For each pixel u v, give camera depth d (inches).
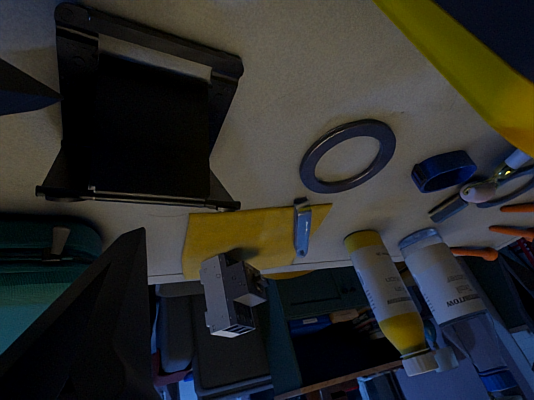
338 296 68.38
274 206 11.58
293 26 6.11
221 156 8.67
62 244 7.85
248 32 5.99
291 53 6.58
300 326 63.69
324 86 7.52
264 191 10.61
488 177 14.01
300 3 5.78
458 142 11.01
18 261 7.72
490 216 18.58
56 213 8.97
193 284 70.54
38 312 8.05
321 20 6.15
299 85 7.31
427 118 9.48
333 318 66.97
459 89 2.83
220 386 62.54
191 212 10.59
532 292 9.67
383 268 14.33
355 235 15.32
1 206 8.21
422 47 3.19
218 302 12.58
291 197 11.35
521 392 91.23
